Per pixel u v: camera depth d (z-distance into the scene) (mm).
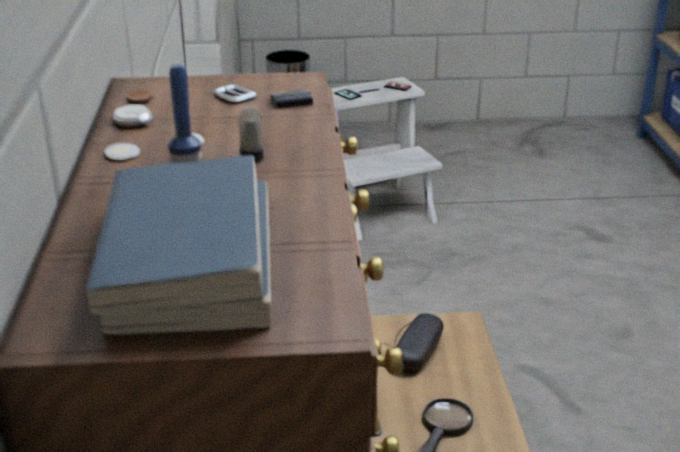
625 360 3009
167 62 1604
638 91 4758
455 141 4548
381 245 3666
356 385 609
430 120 4763
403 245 3665
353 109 4707
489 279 3442
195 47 3017
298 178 818
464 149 4464
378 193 4062
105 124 928
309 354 595
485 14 4515
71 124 852
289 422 620
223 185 706
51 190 774
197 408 610
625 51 4649
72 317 632
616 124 4722
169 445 624
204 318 613
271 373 600
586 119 4782
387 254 3605
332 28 4499
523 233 3743
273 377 602
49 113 772
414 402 1593
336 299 649
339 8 4455
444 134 4624
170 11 1691
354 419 623
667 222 3816
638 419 2758
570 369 2969
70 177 823
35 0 738
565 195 4034
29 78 712
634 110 4807
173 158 838
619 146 4484
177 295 599
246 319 616
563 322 3197
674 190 4070
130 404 605
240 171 725
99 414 607
